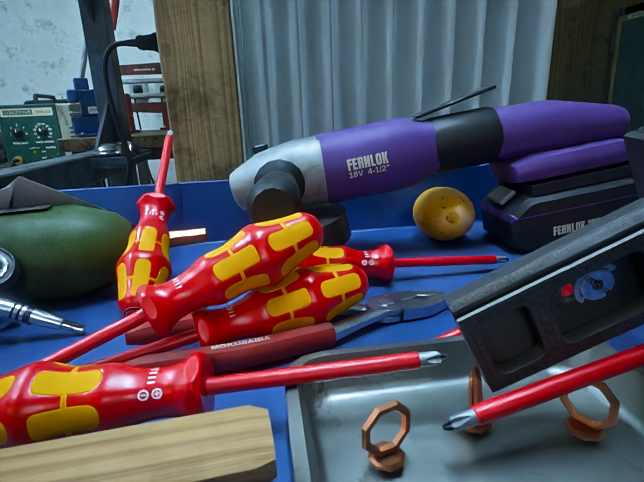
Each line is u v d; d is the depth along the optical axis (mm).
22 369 171
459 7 678
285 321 242
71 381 169
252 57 605
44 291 308
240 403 203
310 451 154
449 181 486
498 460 163
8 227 298
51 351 257
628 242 150
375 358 181
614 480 152
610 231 155
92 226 314
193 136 561
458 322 157
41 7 2663
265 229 233
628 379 184
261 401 204
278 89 666
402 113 703
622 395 185
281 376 177
